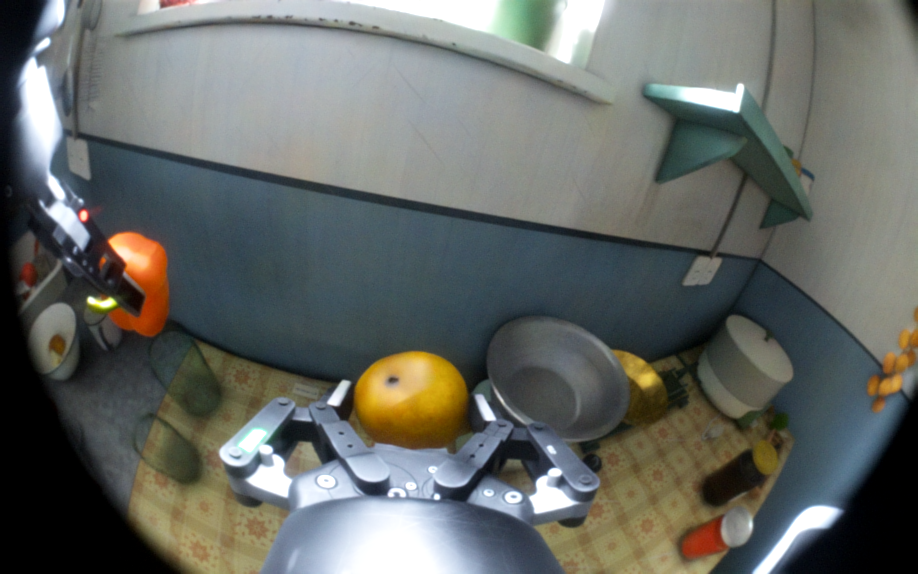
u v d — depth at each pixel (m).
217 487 0.101
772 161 0.238
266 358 0.372
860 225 0.245
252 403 0.270
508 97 0.292
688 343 0.727
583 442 0.369
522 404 0.296
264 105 0.234
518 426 0.264
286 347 0.368
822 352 0.284
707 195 0.431
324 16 0.194
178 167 0.220
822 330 0.318
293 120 0.250
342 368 0.409
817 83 0.398
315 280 0.330
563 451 0.082
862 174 0.241
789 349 0.428
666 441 0.366
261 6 0.169
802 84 0.409
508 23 0.264
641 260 0.447
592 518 0.219
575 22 0.322
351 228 0.313
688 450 0.329
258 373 0.328
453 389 0.135
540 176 0.337
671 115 0.343
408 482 0.058
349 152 0.279
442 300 0.383
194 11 0.137
